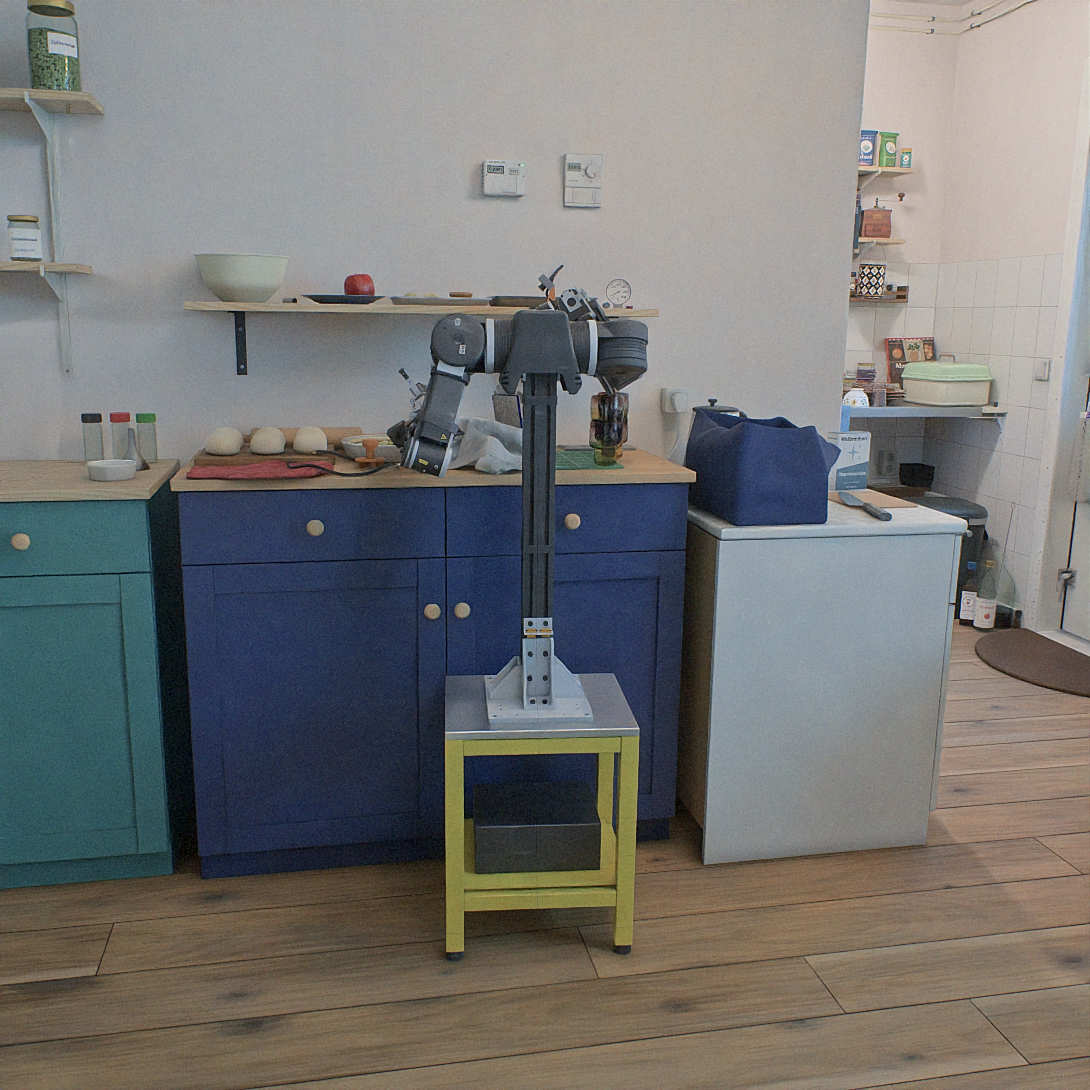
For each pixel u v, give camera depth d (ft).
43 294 8.031
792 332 9.276
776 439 7.642
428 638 7.487
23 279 7.983
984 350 14.957
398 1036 6.011
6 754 7.204
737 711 7.745
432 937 6.976
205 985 6.444
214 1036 5.989
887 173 15.104
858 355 16.041
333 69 8.116
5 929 7.001
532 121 8.484
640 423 9.169
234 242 8.225
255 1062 5.786
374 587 7.337
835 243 9.191
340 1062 5.795
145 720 7.319
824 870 7.899
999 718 11.007
